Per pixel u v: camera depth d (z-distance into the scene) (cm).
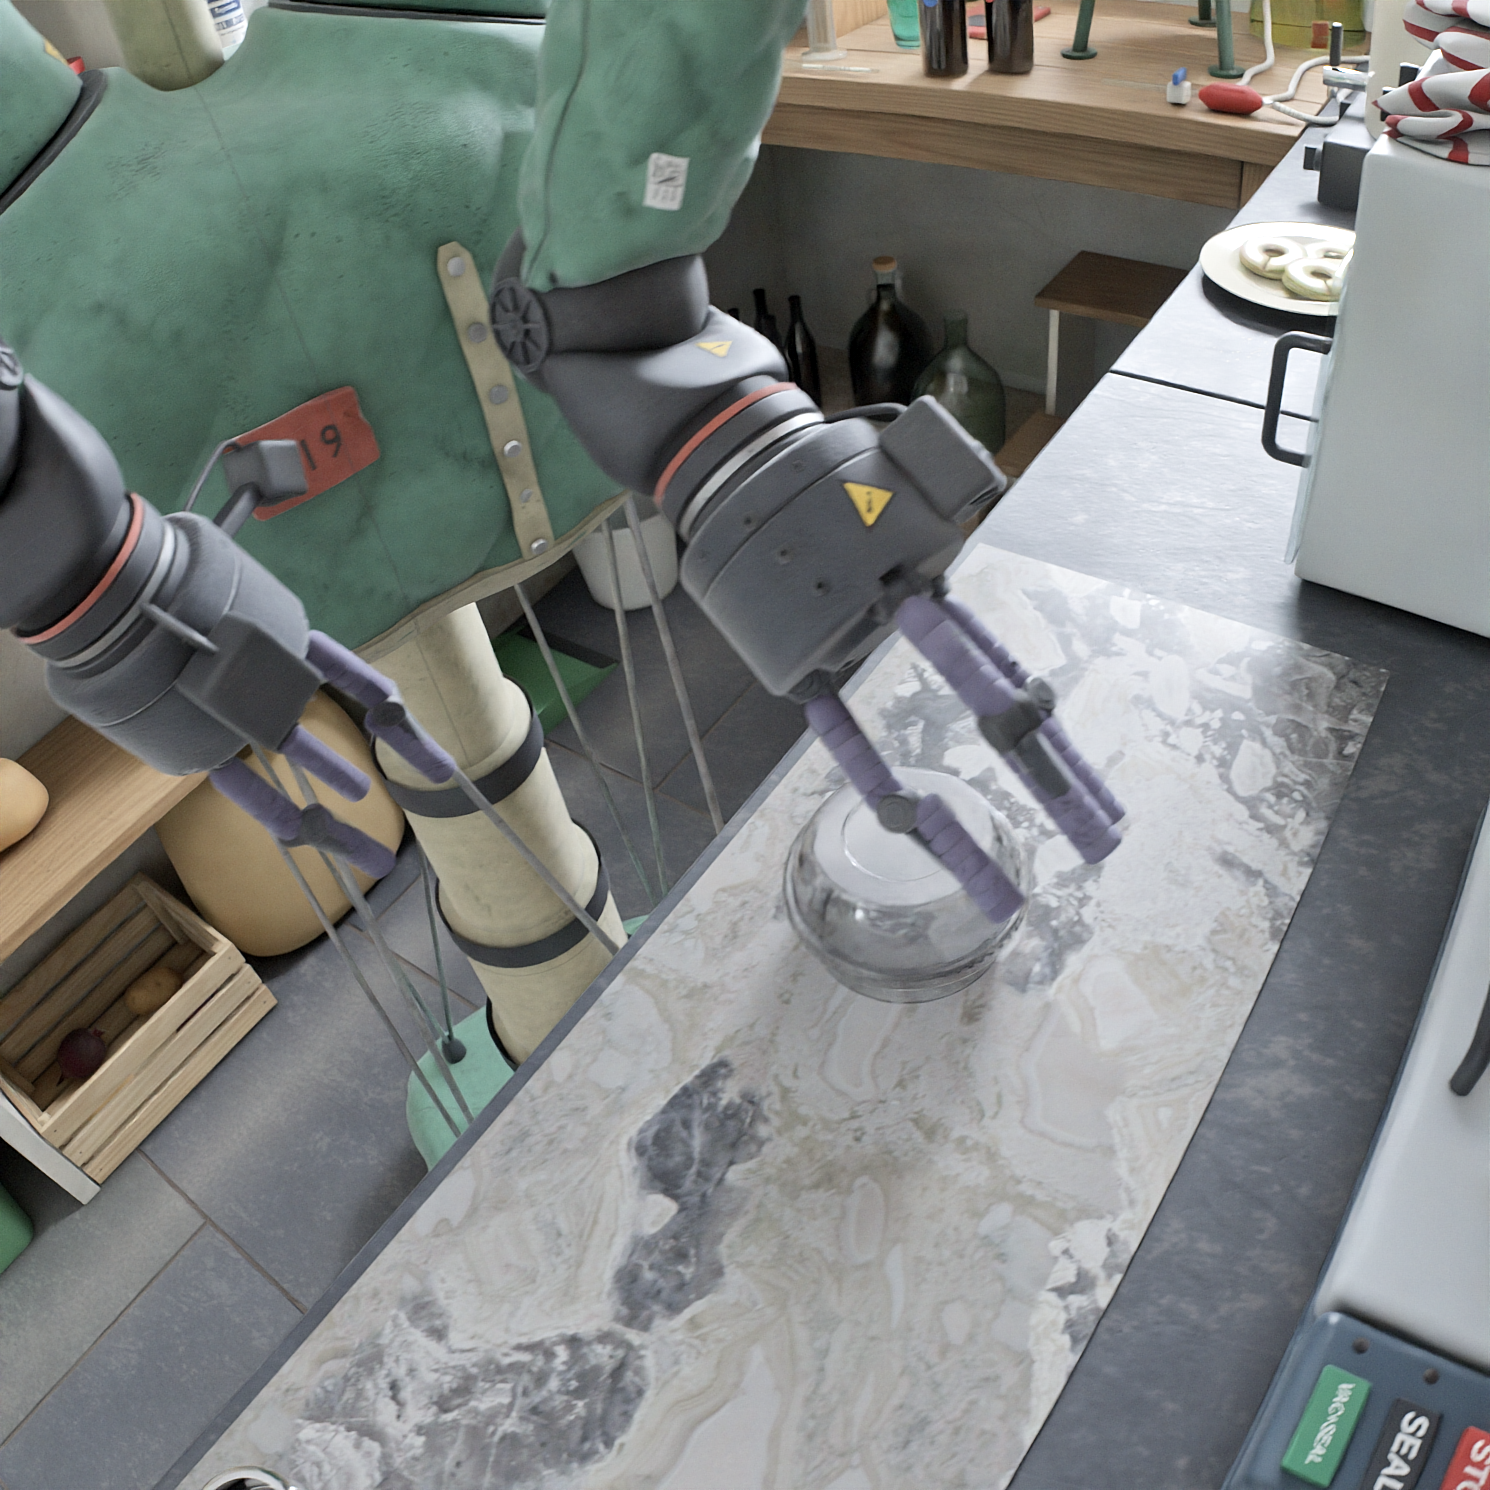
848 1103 53.2
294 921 170.2
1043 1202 48.6
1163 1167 48.8
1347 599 72.1
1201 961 55.7
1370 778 62.0
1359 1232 39.6
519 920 96.2
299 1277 139.8
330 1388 46.3
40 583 35.2
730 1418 44.0
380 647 61.7
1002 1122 51.5
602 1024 57.9
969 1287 46.5
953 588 77.4
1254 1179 47.9
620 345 39.3
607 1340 46.8
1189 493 81.7
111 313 45.5
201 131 48.7
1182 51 155.0
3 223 43.7
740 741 196.1
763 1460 42.6
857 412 39.2
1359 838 59.4
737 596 37.6
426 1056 141.6
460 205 51.1
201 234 45.9
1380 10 100.2
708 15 30.8
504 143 52.1
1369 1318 37.8
